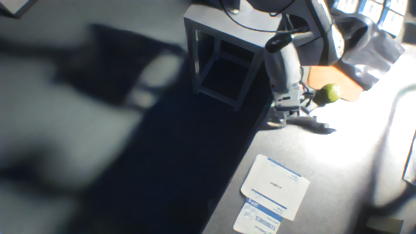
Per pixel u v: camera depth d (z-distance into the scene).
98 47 1.789
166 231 1.352
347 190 0.630
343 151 0.667
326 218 0.605
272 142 0.675
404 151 0.667
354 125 0.694
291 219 0.600
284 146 0.671
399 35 0.811
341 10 0.808
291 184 0.631
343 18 0.785
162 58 1.756
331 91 0.666
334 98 0.672
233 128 1.569
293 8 0.423
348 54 0.730
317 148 0.669
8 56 1.763
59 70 1.719
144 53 1.771
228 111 1.611
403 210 0.611
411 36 0.811
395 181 0.638
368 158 0.660
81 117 1.592
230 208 0.614
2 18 1.897
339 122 0.697
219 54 1.622
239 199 0.621
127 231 1.351
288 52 0.492
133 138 1.543
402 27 0.825
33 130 1.559
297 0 0.408
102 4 1.939
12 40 1.815
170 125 1.575
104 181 1.448
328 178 0.641
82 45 1.796
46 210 1.387
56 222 1.365
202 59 1.754
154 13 1.905
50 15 1.899
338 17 0.800
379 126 0.693
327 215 0.608
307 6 0.416
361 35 0.732
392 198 0.622
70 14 1.902
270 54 0.508
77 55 1.764
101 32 1.839
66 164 1.482
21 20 1.884
